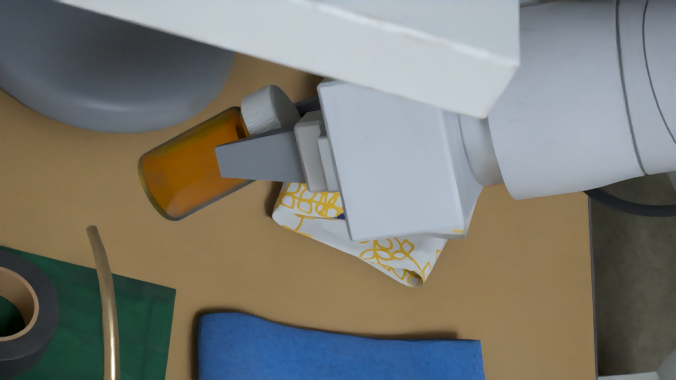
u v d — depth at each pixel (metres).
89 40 1.003
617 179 0.748
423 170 0.723
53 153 0.986
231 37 0.360
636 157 0.733
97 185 0.983
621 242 2.232
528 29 0.736
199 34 0.360
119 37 1.010
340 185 0.732
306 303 0.984
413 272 1.018
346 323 0.985
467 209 0.736
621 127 0.723
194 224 0.990
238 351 0.927
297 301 0.983
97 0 0.354
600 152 0.730
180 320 0.950
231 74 1.061
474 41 0.361
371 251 1.009
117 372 0.736
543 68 0.726
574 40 0.727
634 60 0.719
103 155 0.996
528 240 1.063
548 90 0.724
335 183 0.734
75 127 1.001
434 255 1.016
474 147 0.744
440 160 0.720
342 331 0.981
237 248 0.990
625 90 0.719
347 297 0.995
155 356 0.931
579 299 1.050
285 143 0.757
